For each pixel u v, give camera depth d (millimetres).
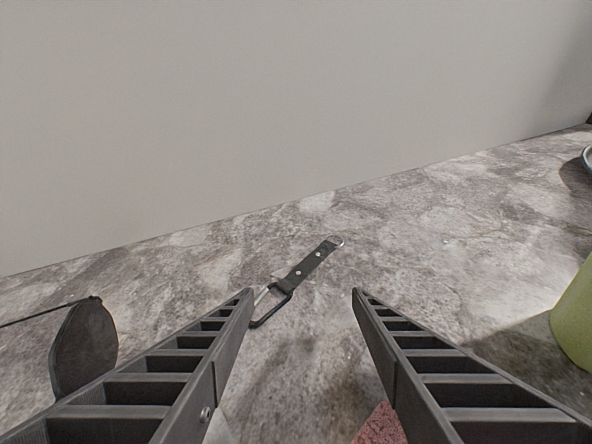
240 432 108
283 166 241
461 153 317
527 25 240
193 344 86
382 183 281
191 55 168
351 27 190
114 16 145
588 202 213
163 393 64
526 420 51
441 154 306
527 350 122
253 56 180
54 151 174
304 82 202
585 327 106
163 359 75
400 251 188
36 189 183
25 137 164
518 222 201
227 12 161
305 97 209
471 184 259
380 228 214
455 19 213
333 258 190
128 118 177
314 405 113
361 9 185
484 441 52
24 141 165
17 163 171
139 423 53
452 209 226
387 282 166
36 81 150
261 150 224
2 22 133
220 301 168
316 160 250
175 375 66
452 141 299
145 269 203
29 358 148
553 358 118
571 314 113
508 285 154
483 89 268
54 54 146
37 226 199
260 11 166
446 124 280
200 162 212
